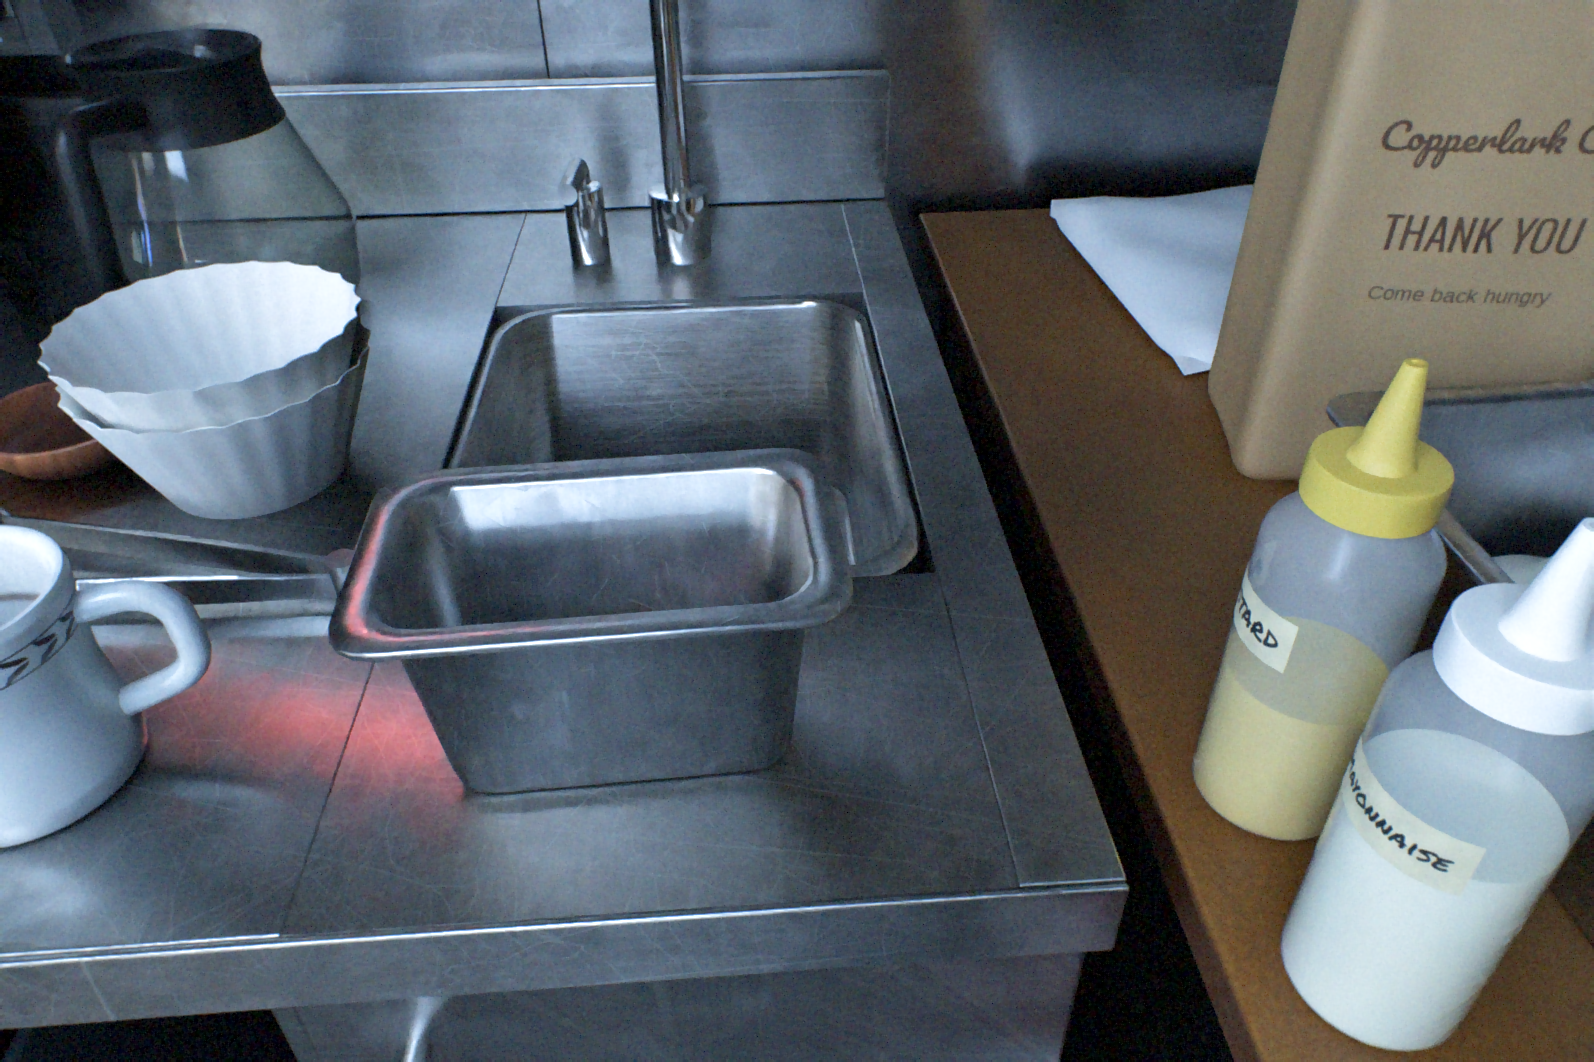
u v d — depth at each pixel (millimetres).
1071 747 459
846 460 851
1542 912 419
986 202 1002
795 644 406
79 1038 751
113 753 439
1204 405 713
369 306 795
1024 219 964
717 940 407
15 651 391
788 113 903
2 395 699
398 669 500
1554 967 402
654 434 850
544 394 819
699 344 808
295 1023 479
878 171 936
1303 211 557
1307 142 563
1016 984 463
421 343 749
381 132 890
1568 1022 385
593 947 404
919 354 730
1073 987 467
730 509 456
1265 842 445
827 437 858
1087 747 669
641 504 451
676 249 839
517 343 781
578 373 815
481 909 401
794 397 839
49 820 425
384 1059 464
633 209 938
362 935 394
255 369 647
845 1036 478
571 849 421
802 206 939
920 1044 486
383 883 411
